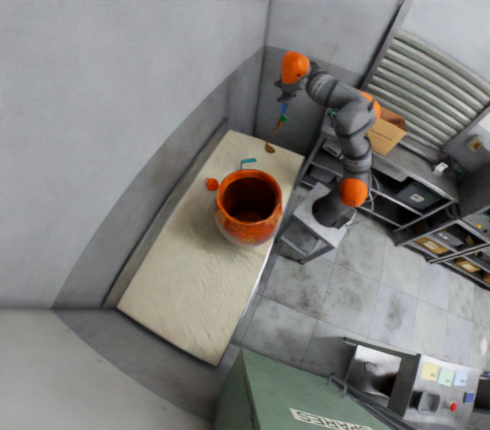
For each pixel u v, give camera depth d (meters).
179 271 0.964
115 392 0.347
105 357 0.462
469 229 1.110
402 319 1.561
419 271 1.771
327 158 1.735
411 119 1.224
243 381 0.378
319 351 1.480
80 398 0.265
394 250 1.883
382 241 1.929
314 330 1.562
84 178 0.503
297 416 0.246
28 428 0.135
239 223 0.676
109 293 0.809
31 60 0.234
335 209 1.096
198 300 0.906
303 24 1.070
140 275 0.946
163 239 1.034
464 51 0.641
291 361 1.450
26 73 0.239
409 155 1.316
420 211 1.519
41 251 0.430
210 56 0.802
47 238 0.440
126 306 0.875
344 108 0.635
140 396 0.382
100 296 0.766
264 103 1.855
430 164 1.293
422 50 0.798
